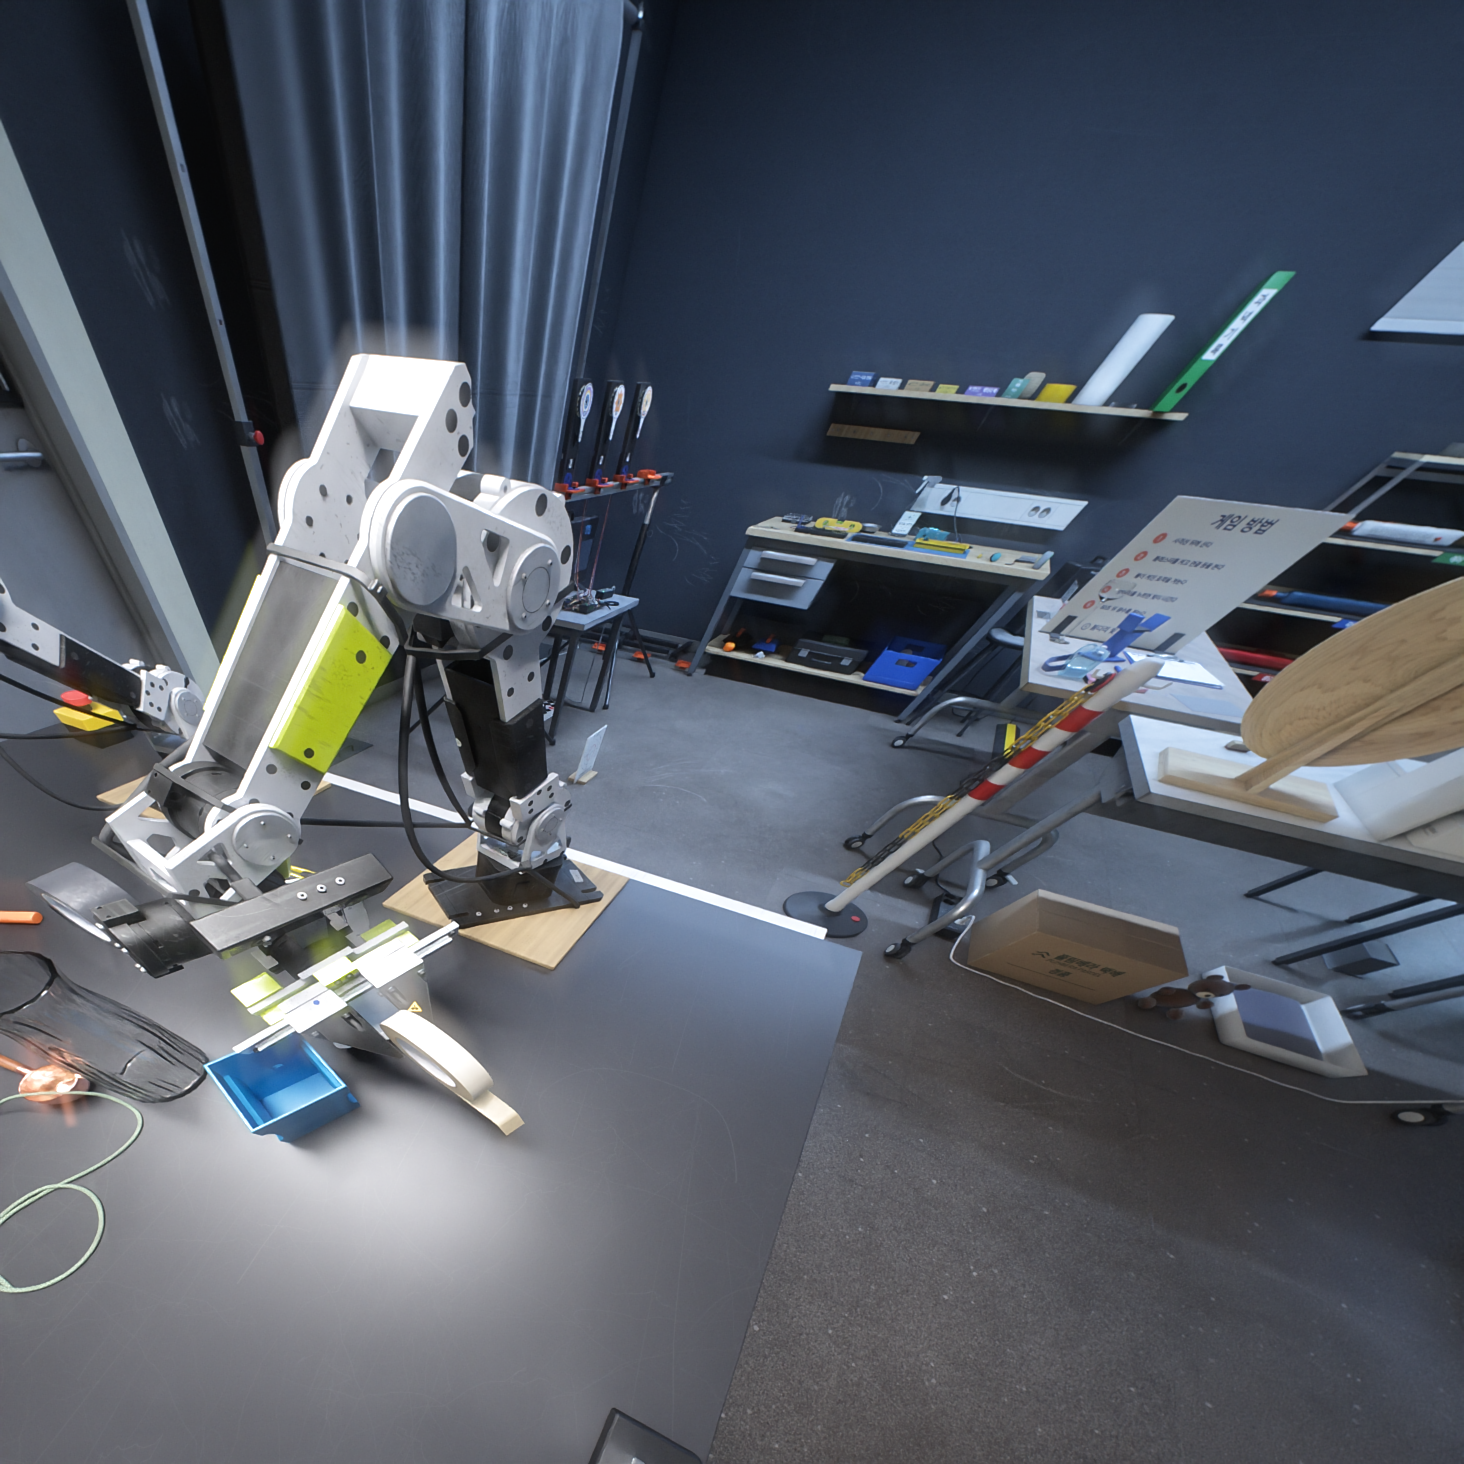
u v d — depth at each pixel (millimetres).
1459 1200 1212
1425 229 1543
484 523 220
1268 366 1808
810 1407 899
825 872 1900
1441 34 1359
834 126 1796
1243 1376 963
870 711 2889
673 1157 430
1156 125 1584
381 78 1135
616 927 604
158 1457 298
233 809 260
